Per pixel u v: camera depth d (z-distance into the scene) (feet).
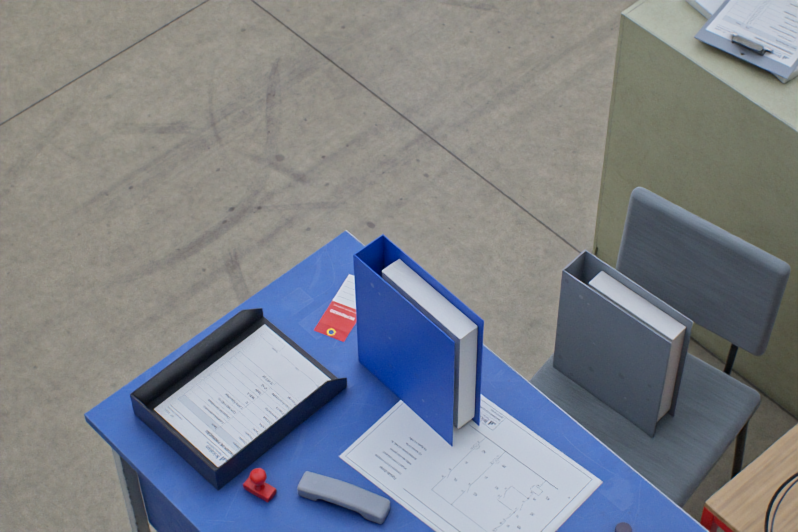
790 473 11.135
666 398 12.259
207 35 17.225
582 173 16.043
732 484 11.087
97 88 16.778
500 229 15.629
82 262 15.428
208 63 16.979
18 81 16.845
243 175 16.060
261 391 11.574
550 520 10.962
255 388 11.590
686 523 10.942
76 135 16.392
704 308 12.457
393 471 11.197
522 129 16.396
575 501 11.047
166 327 14.971
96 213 15.785
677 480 12.176
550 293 15.170
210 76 16.867
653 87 13.305
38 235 15.628
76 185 15.999
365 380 11.646
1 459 14.146
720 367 14.662
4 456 14.163
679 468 12.238
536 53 17.031
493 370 11.689
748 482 11.096
